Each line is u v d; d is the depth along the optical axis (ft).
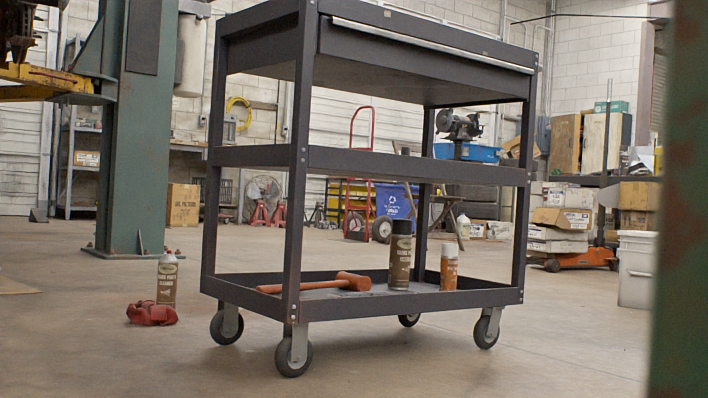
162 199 12.118
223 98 5.732
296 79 4.675
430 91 6.178
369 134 29.686
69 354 5.125
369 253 15.689
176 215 20.625
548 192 14.488
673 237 0.342
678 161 0.341
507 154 33.598
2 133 20.730
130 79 11.647
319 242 18.113
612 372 5.626
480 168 5.796
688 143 0.337
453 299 5.668
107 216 12.401
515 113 36.004
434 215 32.323
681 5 0.343
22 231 15.651
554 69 37.683
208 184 5.722
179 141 22.225
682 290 0.337
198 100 24.779
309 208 28.002
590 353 6.321
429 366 5.483
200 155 23.019
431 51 5.362
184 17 12.488
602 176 15.254
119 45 11.656
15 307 6.769
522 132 6.232
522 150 6.223
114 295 7.870
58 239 14.275
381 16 5.034
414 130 31.468
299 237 4.679
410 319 7.045
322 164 4.768
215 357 5.340
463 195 26.695
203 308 7.421
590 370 5.655
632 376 5.525
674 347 0.339
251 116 25.805
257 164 5.063
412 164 5.302
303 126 4.654
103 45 11.584
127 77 11.613
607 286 11.907
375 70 5.305
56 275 9.130
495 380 5.168
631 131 33.814
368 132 29.756
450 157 30.058
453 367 5.496
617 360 6.087
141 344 5.601
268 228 22.978
